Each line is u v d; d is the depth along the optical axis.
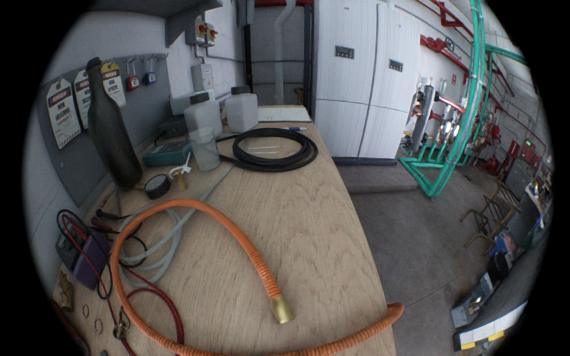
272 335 0.093
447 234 1.015
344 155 1.708
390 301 0.706
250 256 0.146
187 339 0.076
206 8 0.299
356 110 1.374
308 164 0.296
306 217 0.199
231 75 1.229
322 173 0.274
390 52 0.955
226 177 0.265
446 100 1.302
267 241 0.172
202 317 0.098
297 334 0.094
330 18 0.818
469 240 0.878
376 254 1.003
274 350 0.082
